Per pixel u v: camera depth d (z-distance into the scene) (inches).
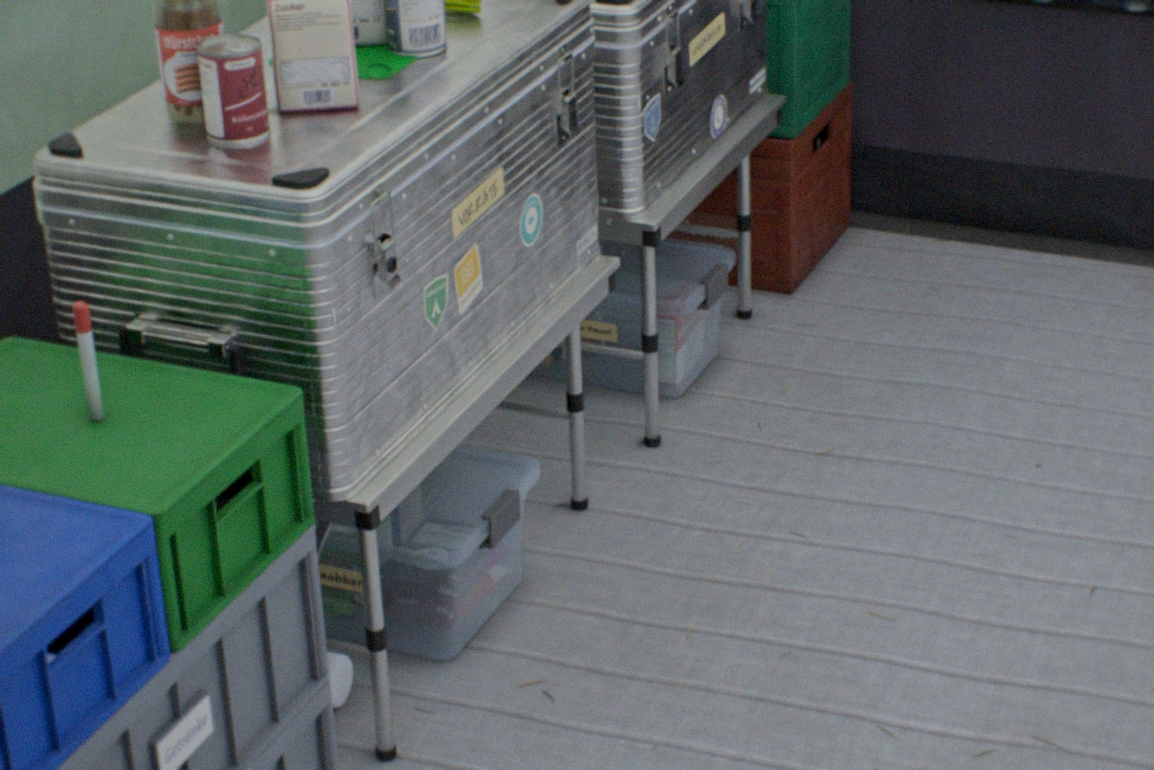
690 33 142.94
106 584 92.19
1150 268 169.05
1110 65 167.29
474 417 120.86
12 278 145.82
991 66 170.84
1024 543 136.14
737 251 167.56
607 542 137.93
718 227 167.34
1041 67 169.16
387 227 110.84
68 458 99.52
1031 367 155.92
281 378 109.28
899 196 178.20
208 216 106.79
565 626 130.10
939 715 121.39
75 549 92.81
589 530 139.22
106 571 92.05
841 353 158.72
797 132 162.79
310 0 111.30
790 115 161.90
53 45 142.23
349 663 124.20
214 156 108.94
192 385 105.18
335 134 110.90
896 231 176.64
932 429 148.78
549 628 129.98
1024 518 138.63
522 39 122.22
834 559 135.31
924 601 130.96
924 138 175.32
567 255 130.90
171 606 97.01
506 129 121.16
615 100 136.88
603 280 133.41
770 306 165.70
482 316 121.96
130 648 95.24
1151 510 138.94
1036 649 126.44
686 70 143.27
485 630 130.01
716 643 128.05
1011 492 141.36
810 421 150.20
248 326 108.76
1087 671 124.43
